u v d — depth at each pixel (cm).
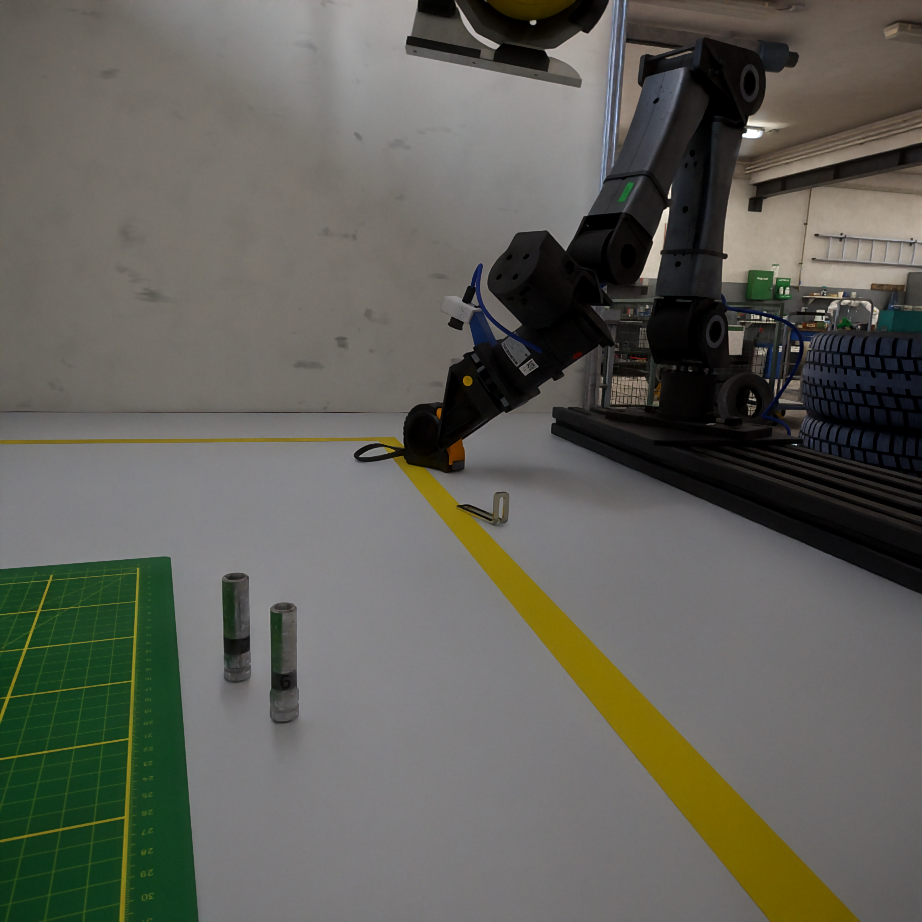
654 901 23.1
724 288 1214.4
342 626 42.0
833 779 29.6
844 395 182.3
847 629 44.3
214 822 25.8
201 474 77.3
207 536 57.1
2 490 68.1
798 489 62.2
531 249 69.7
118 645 38.1
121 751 29.2
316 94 115.2
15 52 104.3
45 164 107.9
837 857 25.3
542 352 74.9
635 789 28.5
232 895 22.7
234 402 121.3
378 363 125.8
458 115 121.2
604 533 61.9
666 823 26.7
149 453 86.8
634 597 48.0
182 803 26.3
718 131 81.5
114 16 106.4
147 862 23.5
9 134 106.2
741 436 83.0
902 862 25.2
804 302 1254.4
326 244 120.2
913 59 715.5
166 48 108.9
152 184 112.1
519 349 75.9
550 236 69.6
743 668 38.8
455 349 129.1
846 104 869.9
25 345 112.3
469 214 124.8
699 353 87.0
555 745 31.2
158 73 109.3
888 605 48.3
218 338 118.7
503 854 24.8
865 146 956.9
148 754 29.1
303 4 112.1
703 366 86.9
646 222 76.4
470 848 25.0
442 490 74.3
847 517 56.6
